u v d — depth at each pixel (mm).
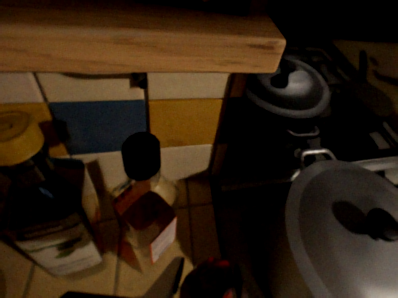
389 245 300
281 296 331
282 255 318
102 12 105
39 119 291
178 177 456
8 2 97
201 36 107
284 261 312
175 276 153
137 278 348
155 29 103
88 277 338
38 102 275
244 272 173
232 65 121
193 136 382
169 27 106
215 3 123
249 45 115
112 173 399
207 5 123
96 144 344
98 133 330
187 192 451
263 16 134
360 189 353
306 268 277
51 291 321
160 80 293
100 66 104
